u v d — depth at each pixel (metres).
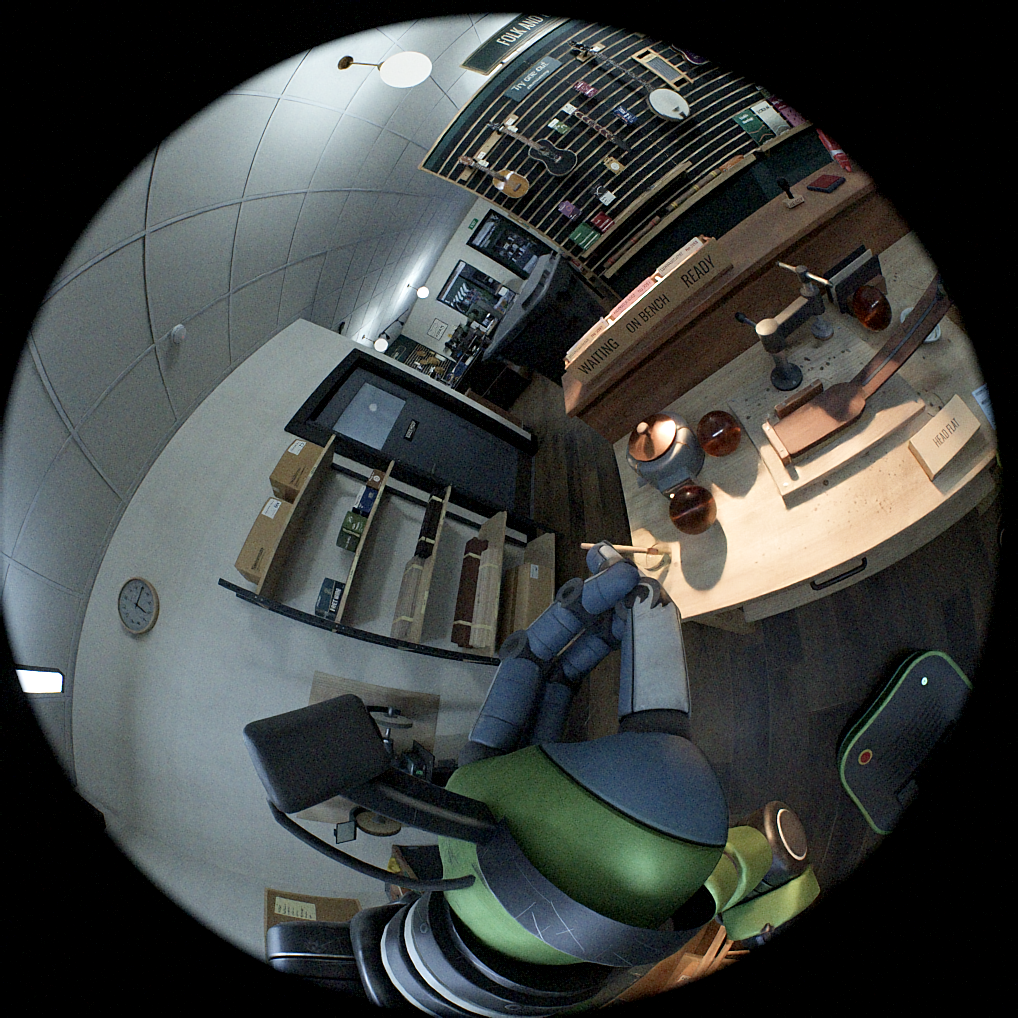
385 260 2.883
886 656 0.273
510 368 3.823
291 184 0.616
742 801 0.466
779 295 0.286
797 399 0.285
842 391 0.209
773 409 0.345
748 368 0.417
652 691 0.062
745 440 0.405
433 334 7.769
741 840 0.067
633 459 0.537
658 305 0.408
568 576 1.938
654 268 1.466
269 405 1.528
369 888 0.577
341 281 2.222
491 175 0.981
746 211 0.758
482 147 0.819
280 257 1.098
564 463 2.506
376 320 4.468
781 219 0.163
